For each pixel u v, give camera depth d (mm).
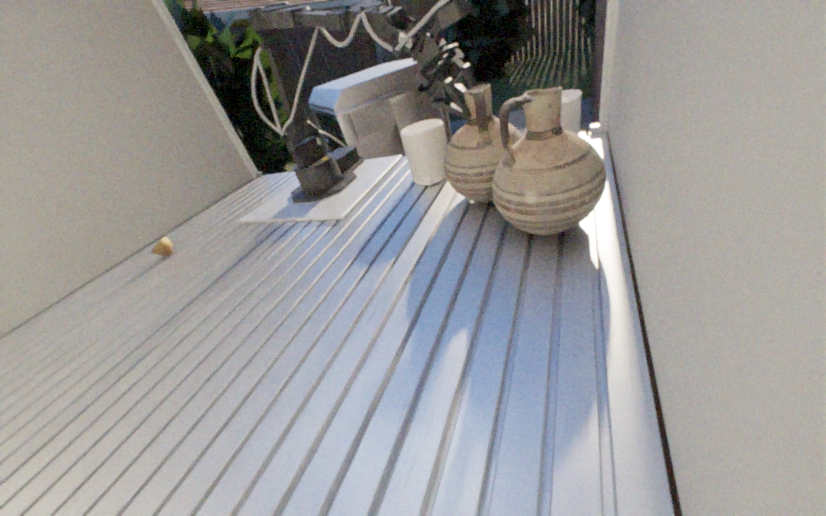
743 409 158
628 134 509
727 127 182
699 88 224
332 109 1653
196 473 360
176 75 1094
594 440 287
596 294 431
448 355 399
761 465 142
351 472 319
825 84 112
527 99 439
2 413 541
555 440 295
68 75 861
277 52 775
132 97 986
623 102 570
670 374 271
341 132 1759
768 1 146
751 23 160
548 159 454
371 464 320
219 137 1232
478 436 315
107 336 645
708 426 196
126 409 468
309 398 412
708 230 204
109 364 568
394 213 754
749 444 152
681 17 267
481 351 392
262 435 377
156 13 1038
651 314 339
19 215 790
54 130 840
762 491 141
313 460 338
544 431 308
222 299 645
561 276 473
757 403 147
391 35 571
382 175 957
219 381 465
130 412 462
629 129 501
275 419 390
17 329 779
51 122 835
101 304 770
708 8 213
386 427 346
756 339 149
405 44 568
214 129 1214
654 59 354
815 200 115
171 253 918
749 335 154
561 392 328
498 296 457
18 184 787
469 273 513
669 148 291
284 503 320
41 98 818
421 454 315
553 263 482
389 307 499
